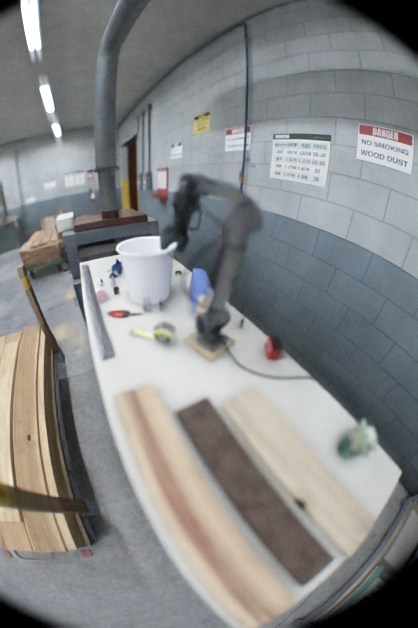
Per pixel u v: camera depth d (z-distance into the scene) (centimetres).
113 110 104.5
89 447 105.6
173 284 110.7
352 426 41.9
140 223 171.2
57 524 38.1
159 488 32.6
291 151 104.3
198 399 55.4
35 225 510.4
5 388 86.0
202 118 165.7
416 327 62.0
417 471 39.6
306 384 57.7
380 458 29.7
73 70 123.1
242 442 44.0
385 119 37.0
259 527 23.5
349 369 109.8
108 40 49.4
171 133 229.5
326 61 37.9
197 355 69.7
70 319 214.6
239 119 128.2
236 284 211.3
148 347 72.2
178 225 65.8
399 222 60.2
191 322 84.5
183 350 71.5
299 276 137.8
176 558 19.6
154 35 80.5
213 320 63.4
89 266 130.8
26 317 213.3
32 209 478.7
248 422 46.3
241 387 58.6
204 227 235.1
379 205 67.9
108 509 73.2
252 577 12.7
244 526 25.5
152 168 320.6
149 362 66.5
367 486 24.5
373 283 85.7
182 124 200.2
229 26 59.2
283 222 136.2
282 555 16.0
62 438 84.5
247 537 23.0
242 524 26.0
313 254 121.4
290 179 115.9
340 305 110.9
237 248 45.7
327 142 78.3
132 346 72.3
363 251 87.0
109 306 92.5
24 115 208.4
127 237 183.8
